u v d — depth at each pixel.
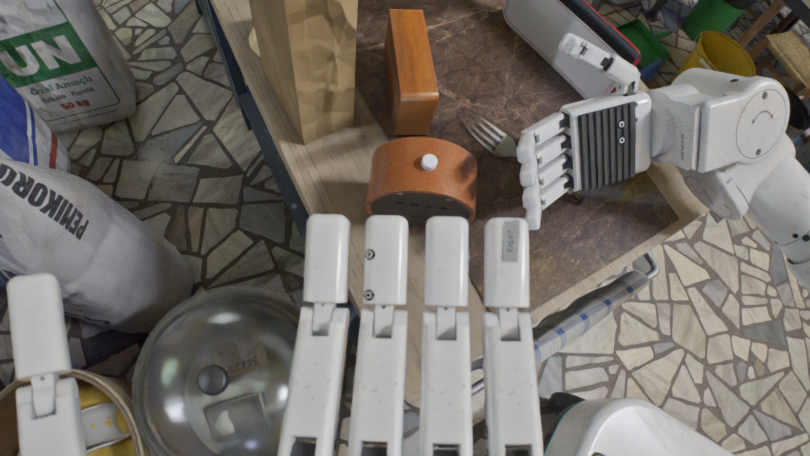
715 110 0.326
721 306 1.380
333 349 0.128
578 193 0.477
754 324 1.370
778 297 1.430
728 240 1.493
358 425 0.116
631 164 0.380
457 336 0.130
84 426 0.606
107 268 0.766
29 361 0.097
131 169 1.281
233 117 1.405
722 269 1.439
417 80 0.418
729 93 0.331
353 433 0.115
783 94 0.330
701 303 1.372
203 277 1.187
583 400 1.025
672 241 1.454
